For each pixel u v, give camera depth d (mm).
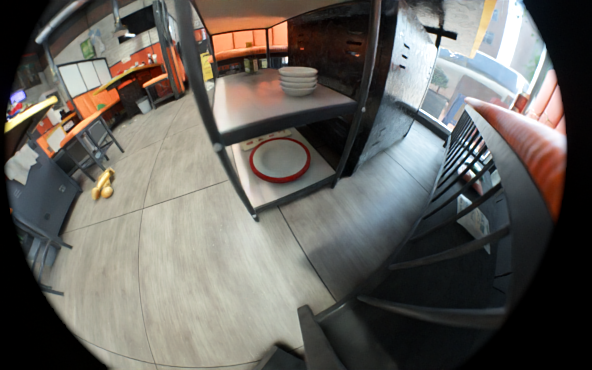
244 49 657
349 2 144
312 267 270
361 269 243
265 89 320
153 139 757
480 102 124
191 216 371
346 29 253
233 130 175
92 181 382
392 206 374
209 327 117
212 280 226
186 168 539
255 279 245
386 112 331
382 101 277
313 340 59
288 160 447
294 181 408
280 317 165
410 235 196
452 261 106
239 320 150
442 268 109
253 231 354
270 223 375
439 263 123
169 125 900
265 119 192
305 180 410
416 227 204
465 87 679
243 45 914
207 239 319
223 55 616
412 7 177
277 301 200
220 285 220
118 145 590
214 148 166
